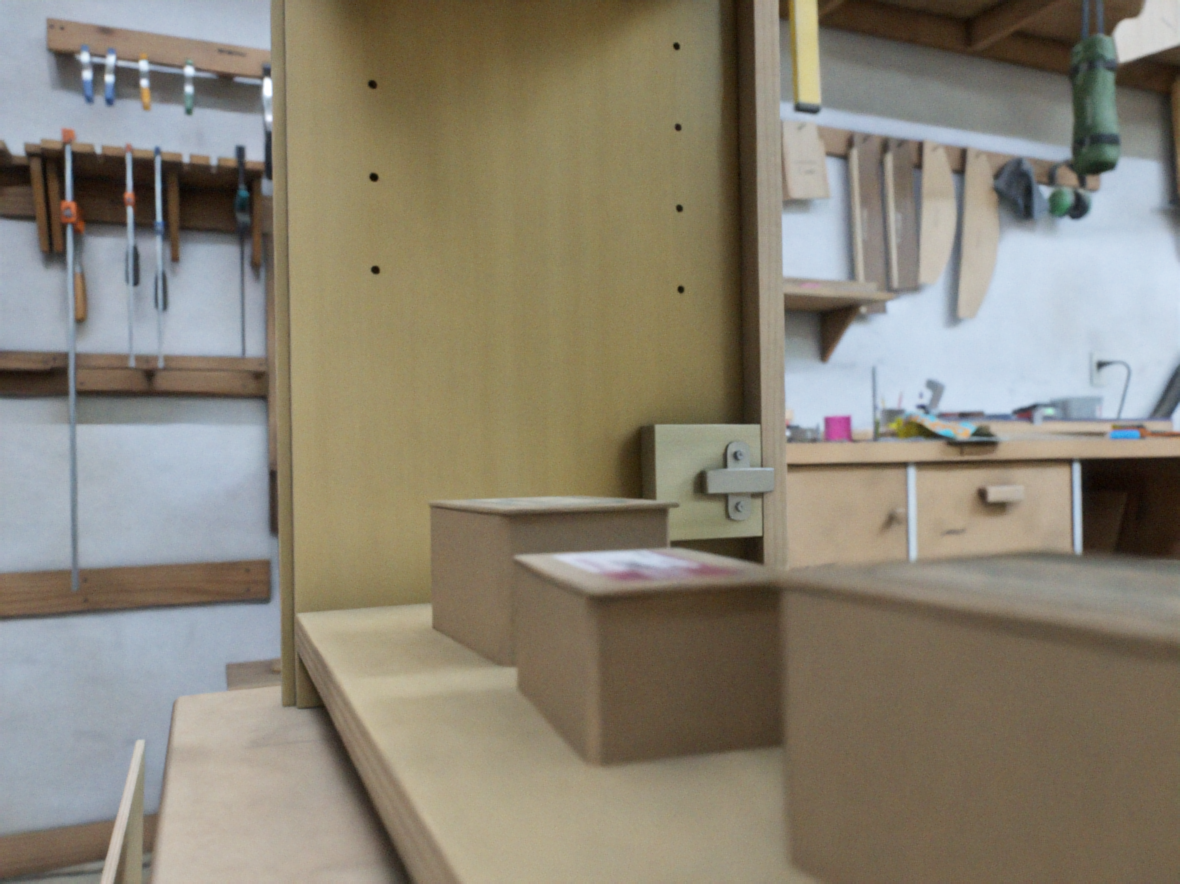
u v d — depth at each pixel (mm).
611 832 191
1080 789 122
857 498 1964
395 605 509
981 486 2104
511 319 537
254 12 2150
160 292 1909
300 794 361
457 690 314
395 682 328
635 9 570
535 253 543
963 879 139
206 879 288
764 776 224
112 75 1938
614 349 562
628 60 568
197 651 2086
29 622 1959
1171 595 138
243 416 2130
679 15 582
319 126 496
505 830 193
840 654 161
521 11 541
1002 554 202
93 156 1862
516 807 206
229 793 364
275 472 2101
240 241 1993
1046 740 126
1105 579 157
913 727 147
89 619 2003
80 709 1994
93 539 2008
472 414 527
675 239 579
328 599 495
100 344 2018
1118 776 117
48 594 1957
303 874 290
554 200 548
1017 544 2145
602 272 559
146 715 2044
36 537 1966
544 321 544
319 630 435
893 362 2865
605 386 559
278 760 404
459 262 525
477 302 529
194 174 1987
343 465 499
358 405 502
